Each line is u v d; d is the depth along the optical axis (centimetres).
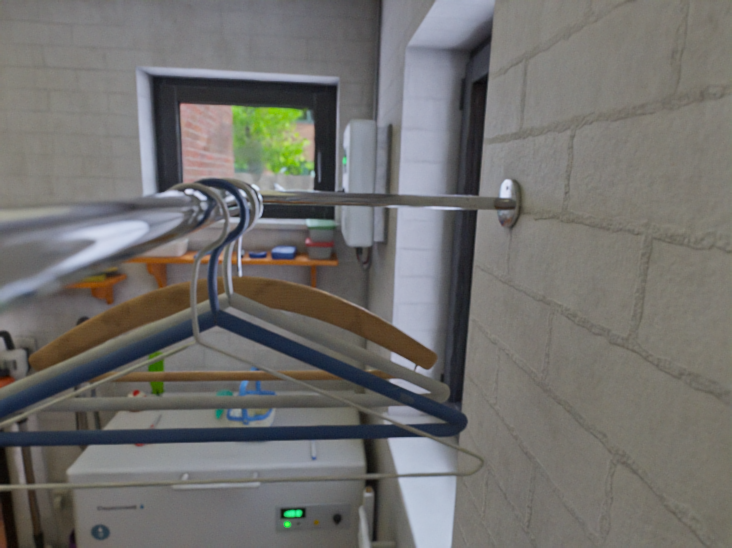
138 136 184.0
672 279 28.6
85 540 147.4
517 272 51.0
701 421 26.3
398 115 131.1
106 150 183.9
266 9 179.2
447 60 122.6
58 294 193.3
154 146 200.1
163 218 19.5
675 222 28.4
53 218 12.2
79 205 14.2
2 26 171.9
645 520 30.7
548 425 43.7
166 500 147.3
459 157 123.3
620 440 33.3
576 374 39.1
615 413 33.9
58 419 204.1
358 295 205.7
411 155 126.7
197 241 194.3
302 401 42.7
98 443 35.9
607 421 34.9
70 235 12.4
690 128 27.4
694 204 27.0
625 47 33.3
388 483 140.5
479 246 63.3
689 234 27.4
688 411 27.3
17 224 10.7
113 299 195.5
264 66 183.2
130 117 182.3
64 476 209.8
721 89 25.3
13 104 177.5
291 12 180.2
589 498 37.0
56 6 172.3
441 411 38.1
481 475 61.3
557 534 41.8
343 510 153.8
